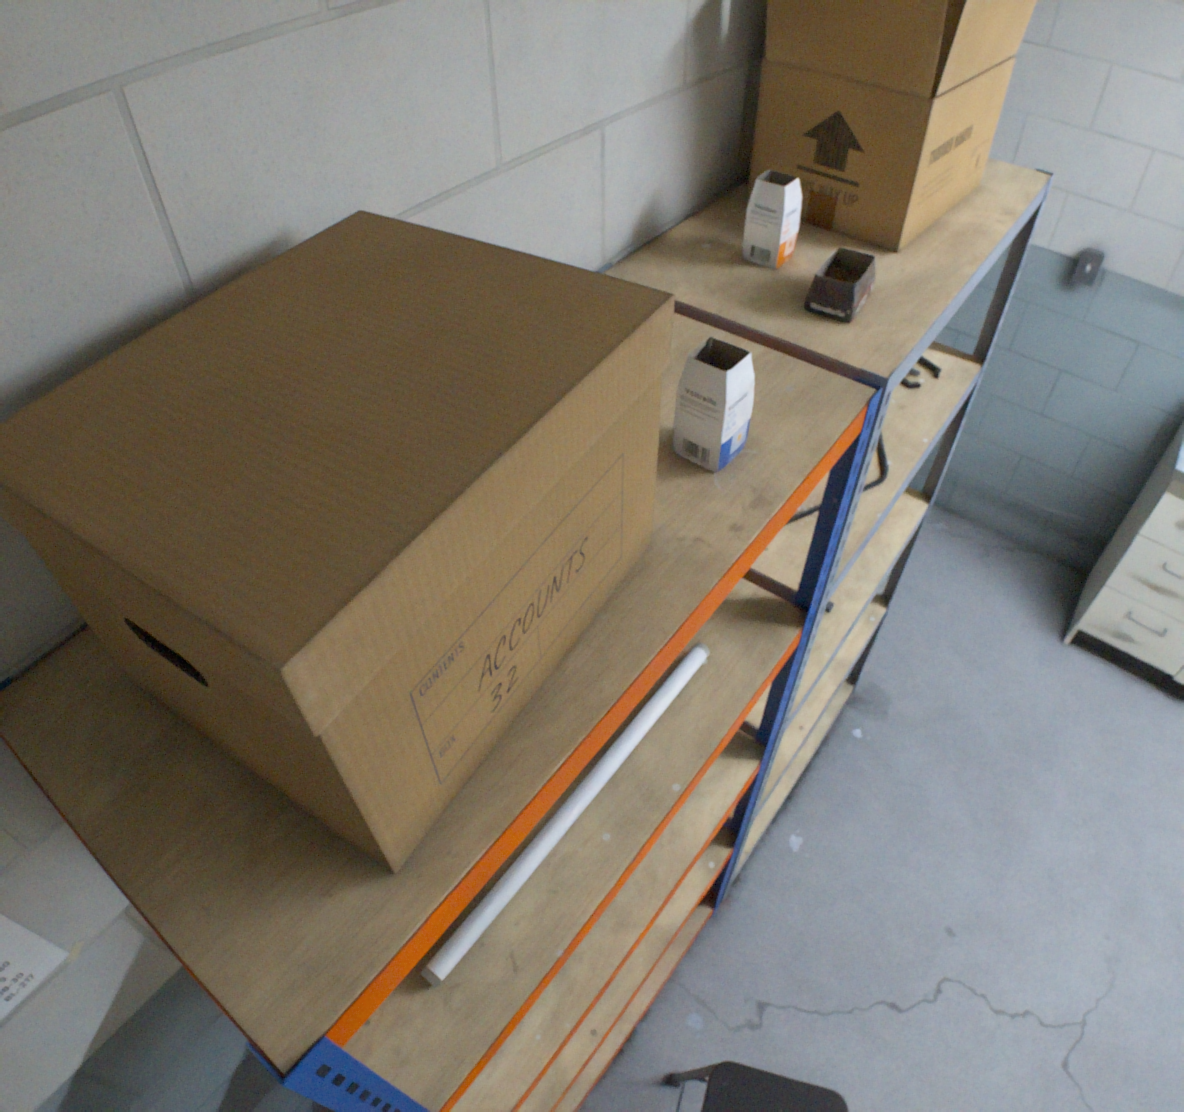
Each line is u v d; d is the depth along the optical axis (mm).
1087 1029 1976
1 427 481
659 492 807
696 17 1033
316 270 606
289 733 436
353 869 548
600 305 557
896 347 987
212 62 570
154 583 386
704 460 824
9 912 761
